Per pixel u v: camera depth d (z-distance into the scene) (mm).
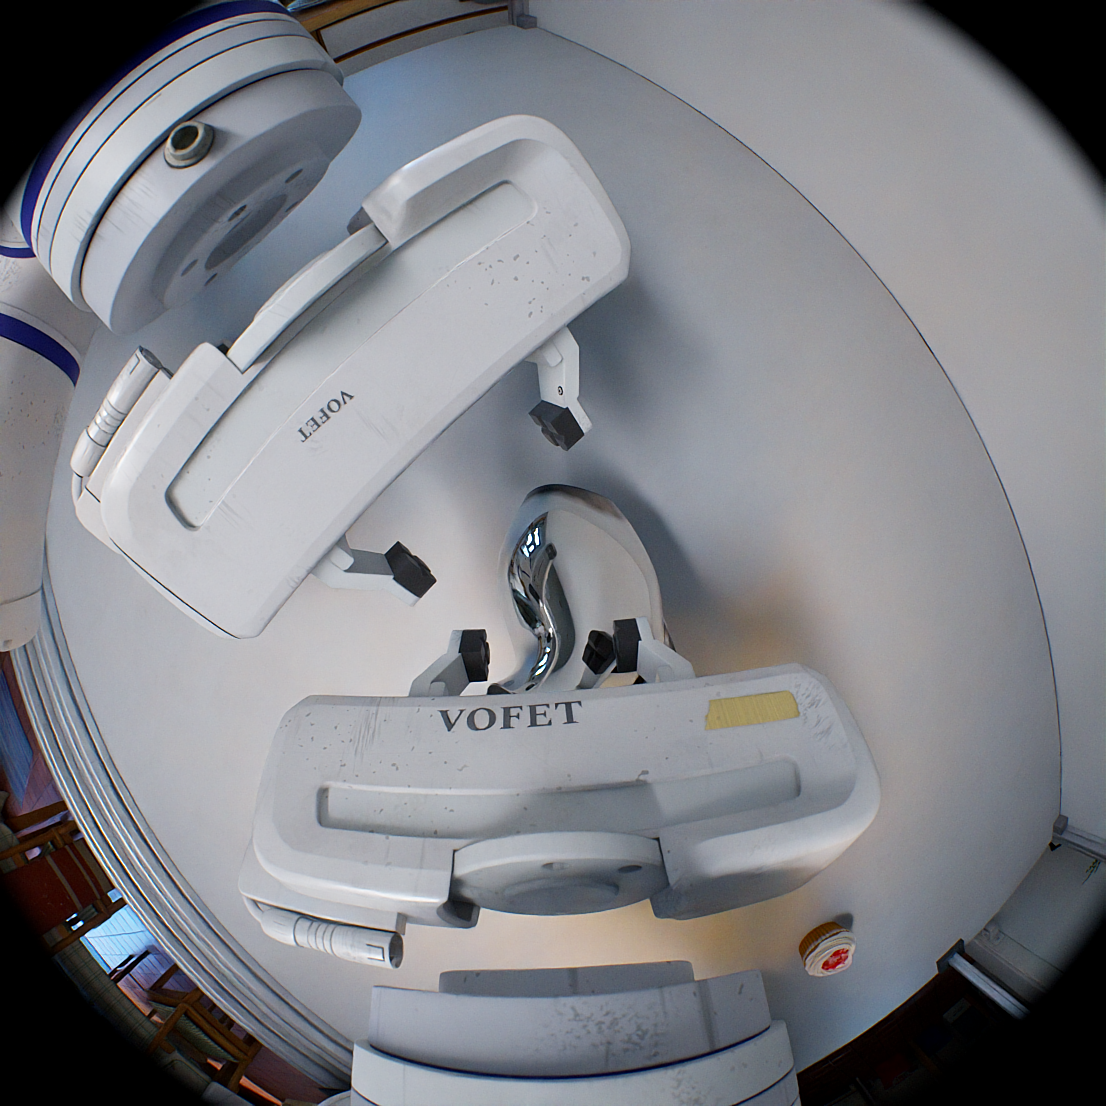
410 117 380
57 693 270
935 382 371
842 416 361
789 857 80
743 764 113
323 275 82
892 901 324
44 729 268
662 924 320
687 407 355
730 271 369
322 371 106
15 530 75
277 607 126
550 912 103
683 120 391
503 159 94
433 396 125
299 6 262
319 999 293
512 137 88
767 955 317
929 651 347
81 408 337
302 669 329
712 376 358
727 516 349
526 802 110
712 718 128
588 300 137
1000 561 359
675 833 96
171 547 96
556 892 91
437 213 97
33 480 84
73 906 397
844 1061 952
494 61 396
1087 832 250
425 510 342
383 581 154
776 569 348
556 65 398
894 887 326
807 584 348
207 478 98
